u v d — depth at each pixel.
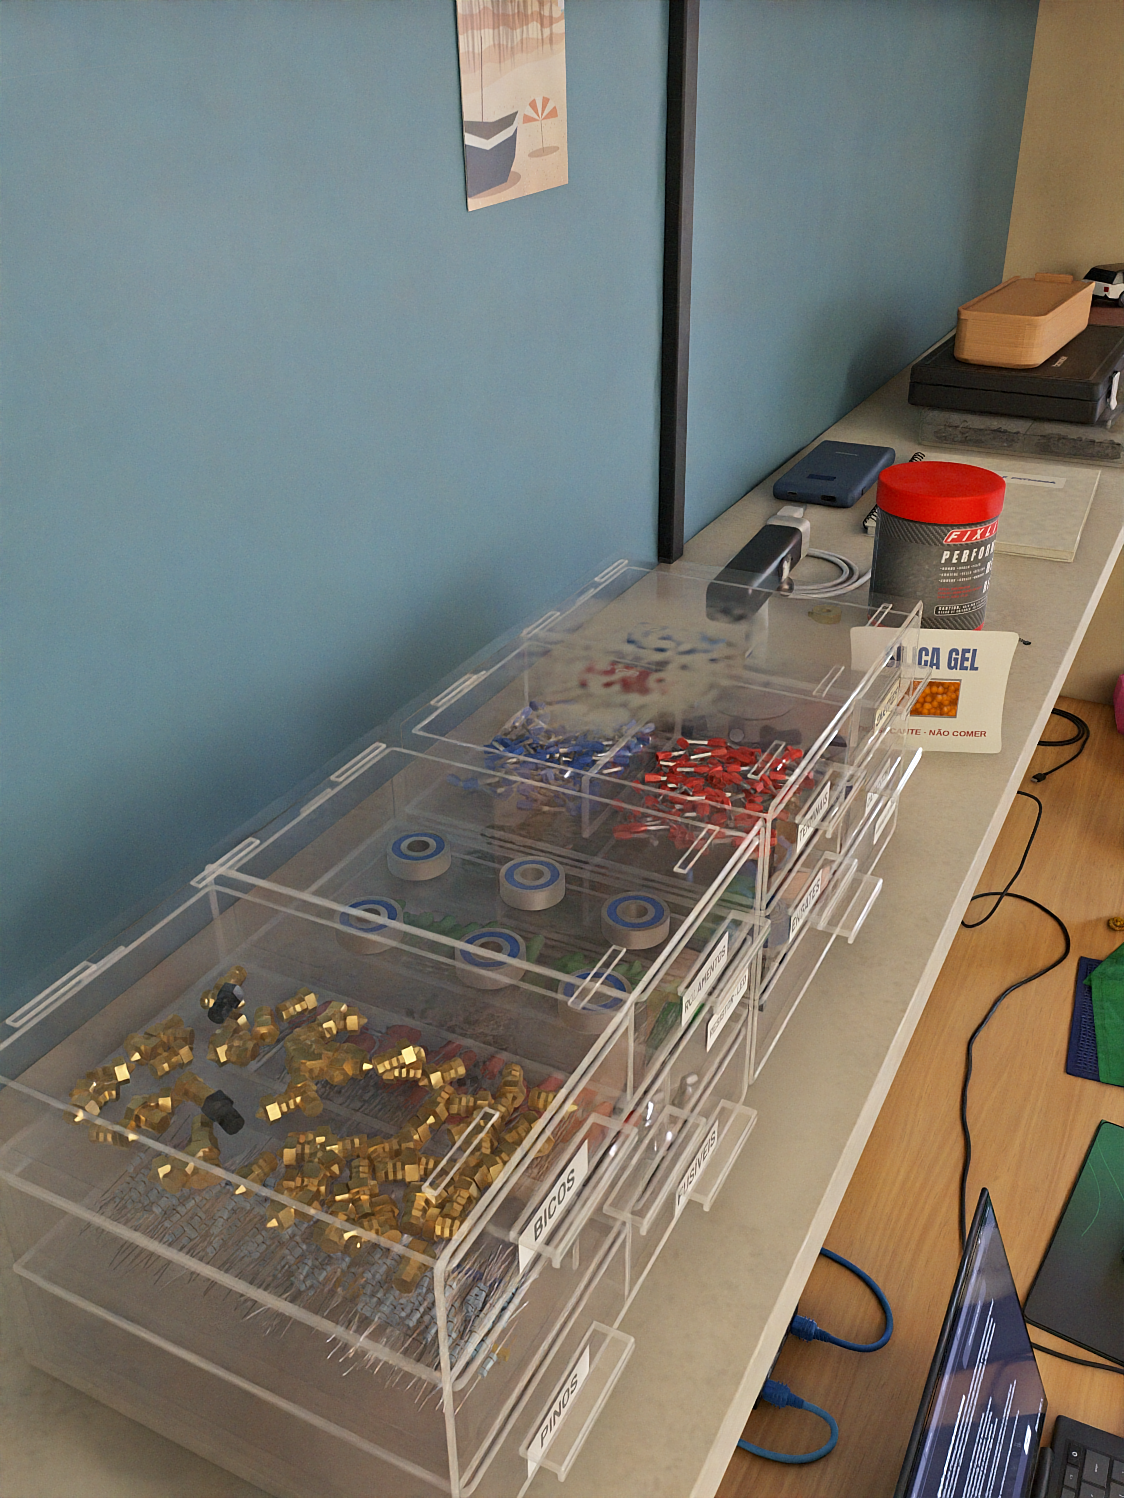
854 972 0.553
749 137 0.961
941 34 1.360
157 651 0.527
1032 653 0.827
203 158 0.495
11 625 0.460
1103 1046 1.403
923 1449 0.798
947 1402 0.841
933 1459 0.810
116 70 0.451
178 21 0.471
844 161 1.166
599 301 0.804
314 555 0.605
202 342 0.514
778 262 1.069
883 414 1.326
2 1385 0.389
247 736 0.588
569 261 0.761
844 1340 1.083
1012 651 0.687
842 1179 0.471
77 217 0.449
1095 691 2.109
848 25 1.102
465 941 0.421
